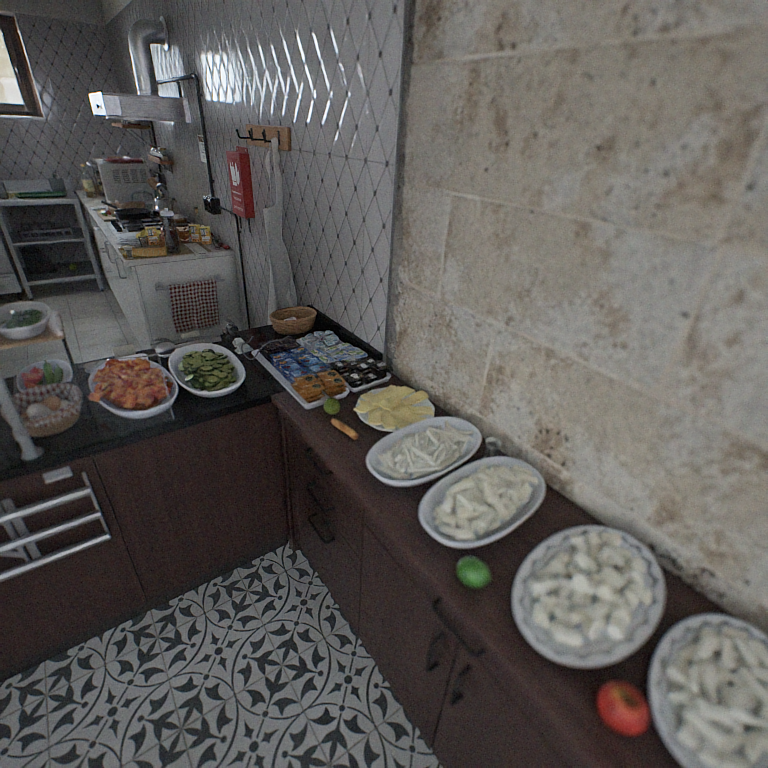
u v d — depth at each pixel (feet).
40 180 14.042
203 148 8.770
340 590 4.984
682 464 2.790
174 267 8.381
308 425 4.291
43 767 4.037
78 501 4.101
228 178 8.071
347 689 4.709
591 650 2.474
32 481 3.783
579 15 2.600
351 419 4.411
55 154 14.009
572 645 2.465
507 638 2.571
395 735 4.372
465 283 3.934
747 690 2.297
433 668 3.421
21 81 13.219
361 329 5.561
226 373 4.743
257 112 6.365
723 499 2.648
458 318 4.127
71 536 4.218
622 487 3.180
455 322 4.175
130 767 4.065
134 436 4.063
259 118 6.363
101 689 4.603
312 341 5.583
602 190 2.755
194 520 4.994
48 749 4.152
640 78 2.433
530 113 3.011
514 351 3.675
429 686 3.697
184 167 10.294
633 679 2.408
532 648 2.528
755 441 2.448
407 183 4.229
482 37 3.156
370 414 4.353
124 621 5.201
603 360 3.047
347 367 5.086
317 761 4.166
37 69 12.945
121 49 12.418
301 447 4.801
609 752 2.116
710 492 2.697
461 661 3.139
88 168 14.636
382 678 4.818
